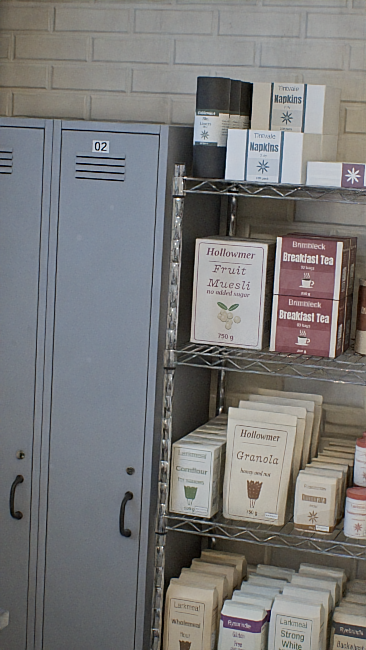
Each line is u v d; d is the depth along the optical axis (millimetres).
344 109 3103
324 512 2810
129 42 3261
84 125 2874
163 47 3233
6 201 2961
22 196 2946
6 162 2948
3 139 2944
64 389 2972
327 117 2918
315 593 2957
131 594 2981
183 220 2967
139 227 2861
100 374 2937
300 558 3283
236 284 2898
